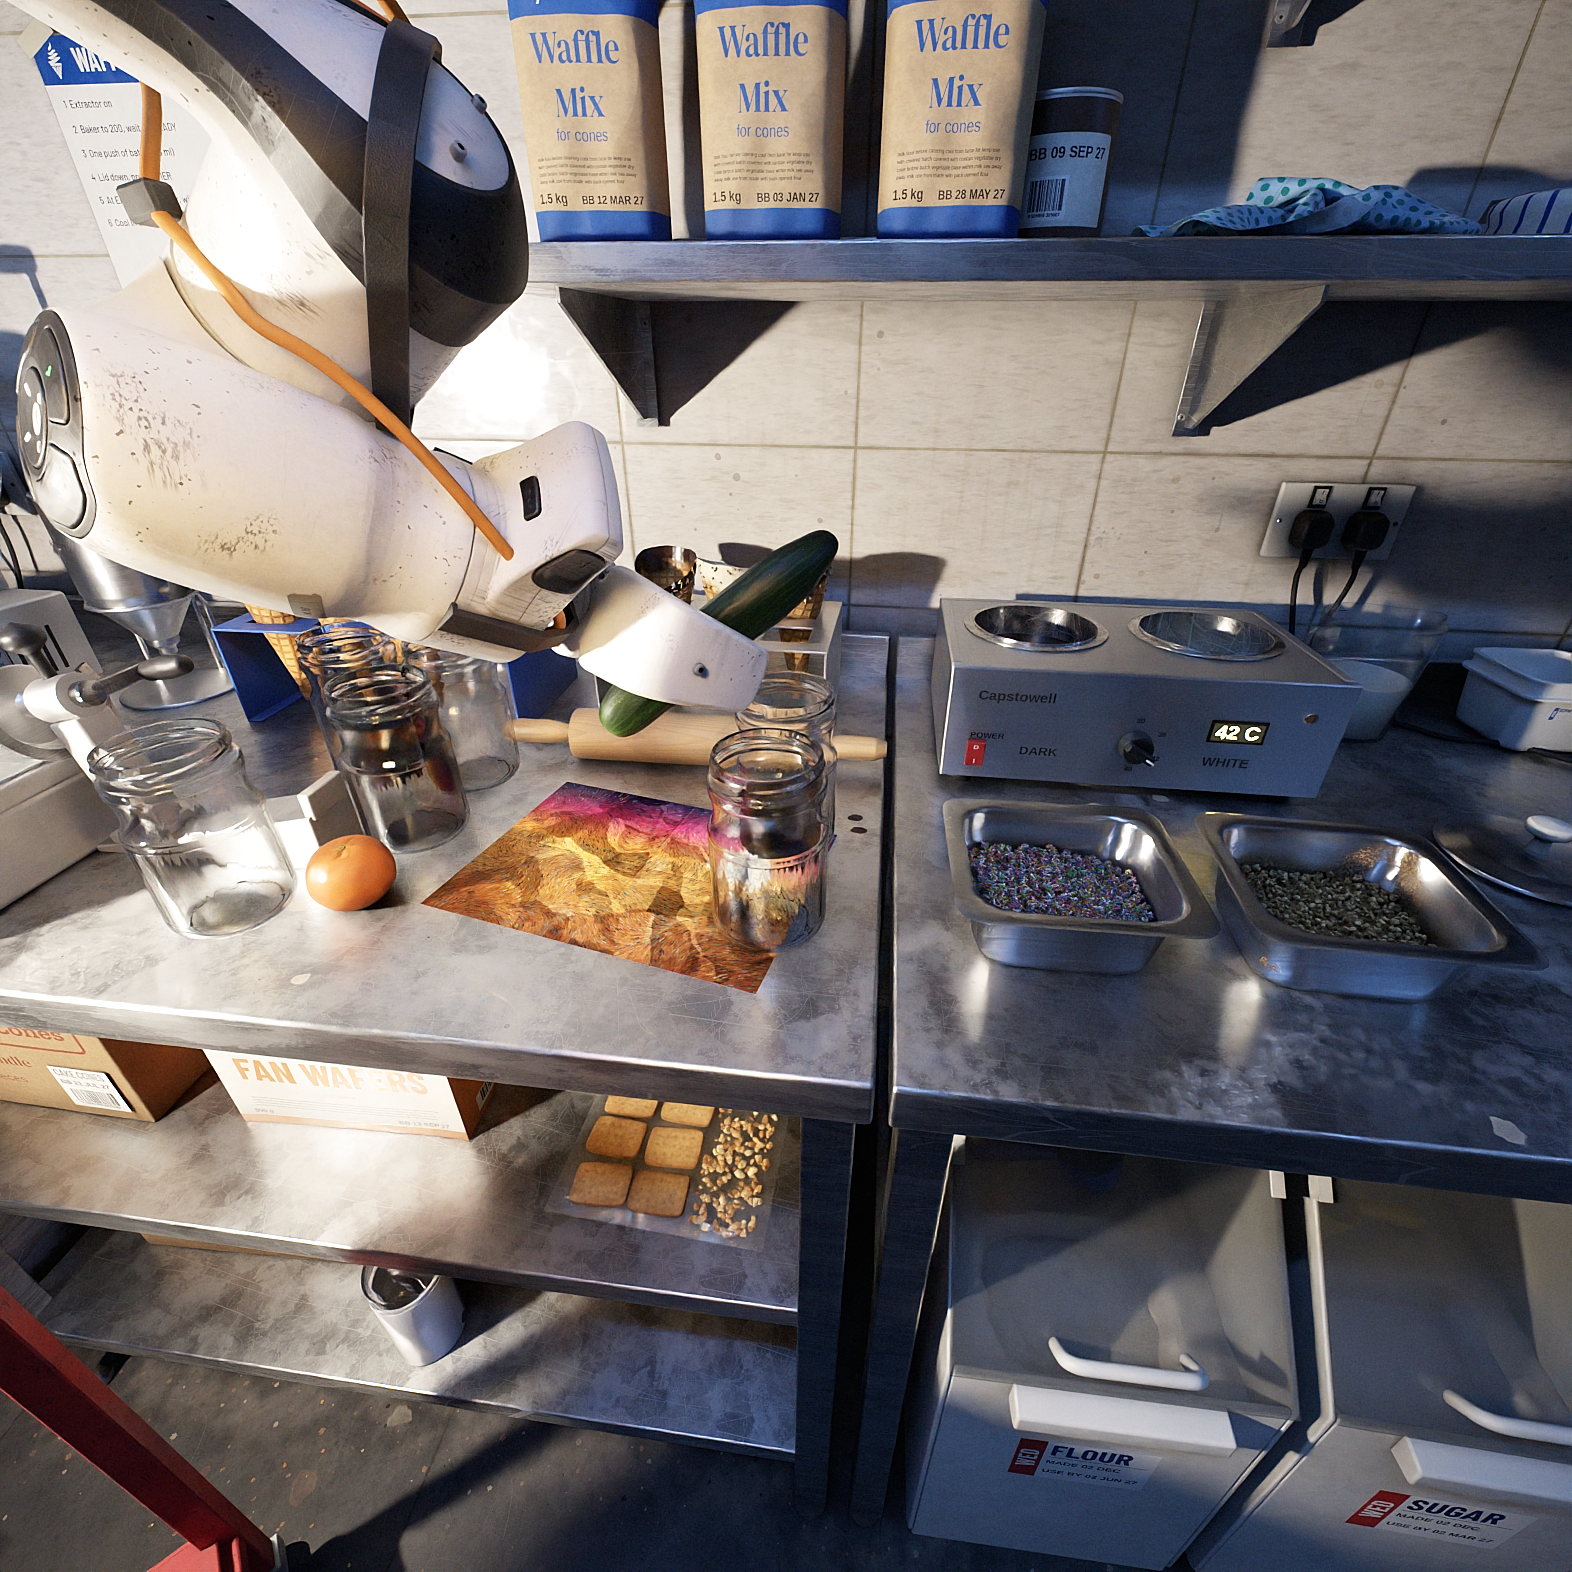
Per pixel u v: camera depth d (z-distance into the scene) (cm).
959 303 82.6
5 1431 101.4
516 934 57.4
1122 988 52.9
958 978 53.6
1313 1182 66.7
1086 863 60.7
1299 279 55.4
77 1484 96.8
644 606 35.7
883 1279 62.6
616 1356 92.5
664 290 68.7
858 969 54.3
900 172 62.3
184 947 55.9
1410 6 67.2
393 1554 91.3
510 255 28.3
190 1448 100.0
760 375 88.6
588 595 39.7
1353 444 84.8
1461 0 66.6
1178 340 81.9
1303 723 69.0
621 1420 87.0
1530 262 53.3
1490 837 67.3
